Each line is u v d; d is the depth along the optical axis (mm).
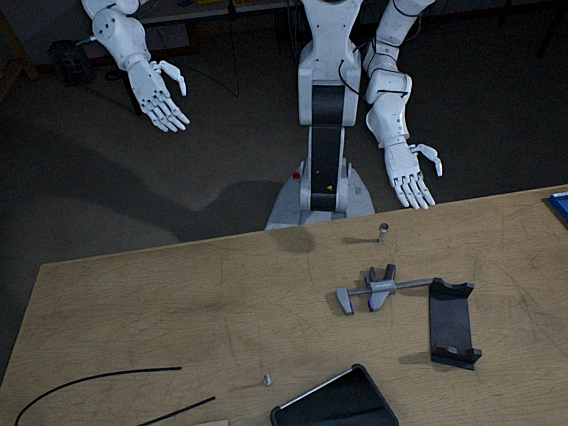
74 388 825
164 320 919
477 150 2559
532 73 3154
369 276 954
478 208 1095
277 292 952
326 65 1151
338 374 812
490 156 2512
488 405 756
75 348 886
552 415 738
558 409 744
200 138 2829
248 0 2614
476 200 1116
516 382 781
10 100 3361
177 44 3663
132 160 2704
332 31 1059
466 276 951
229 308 931
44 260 2155
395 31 1092
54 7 3273
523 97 2935
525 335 844
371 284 925
